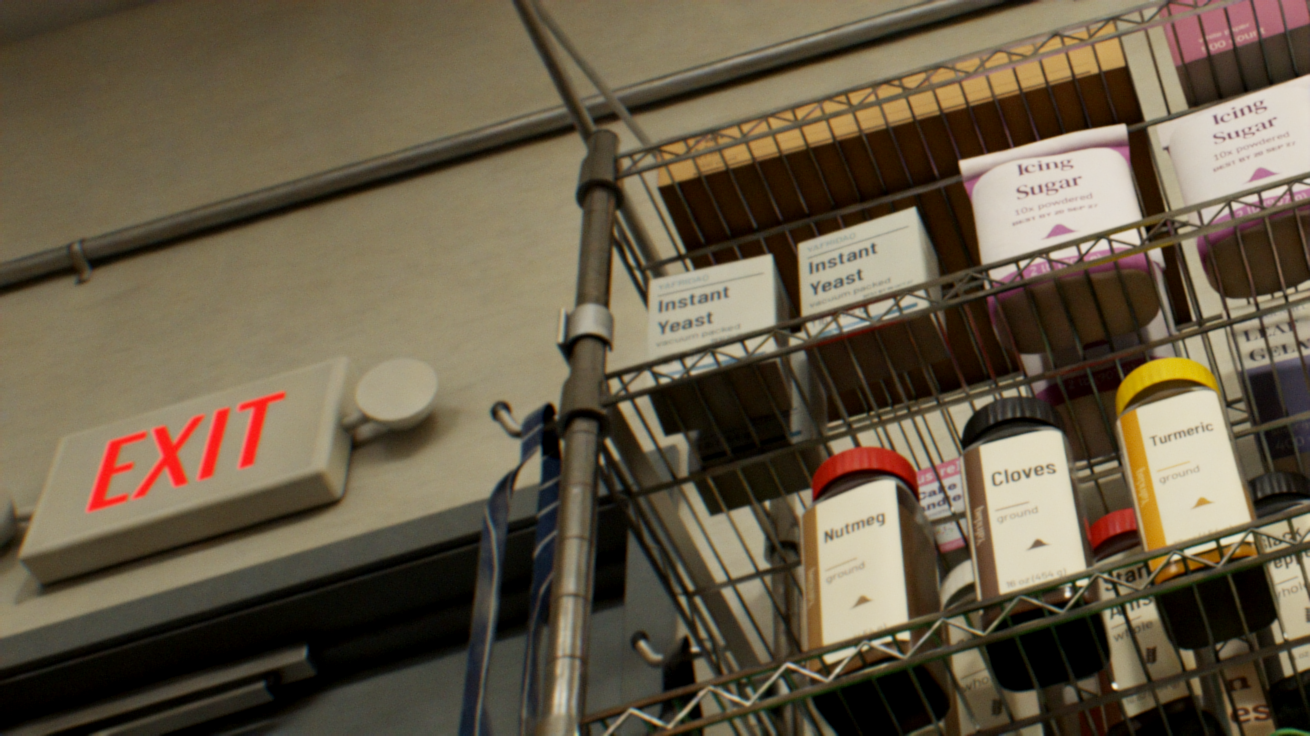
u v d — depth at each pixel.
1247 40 1.784
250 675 2.169
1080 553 1.329
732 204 1.773
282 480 2.231
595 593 2.221
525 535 2.173
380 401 2.287
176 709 2.158
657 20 2.887
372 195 2.699
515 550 2.182
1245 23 1.802
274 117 2.893
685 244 1.788
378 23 3.034
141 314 2.600
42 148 2.954
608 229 1.651
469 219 2.615
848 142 1.759
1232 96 1.802
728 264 1.628
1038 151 1.699
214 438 2.304
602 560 2.214
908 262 1.582
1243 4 1.823
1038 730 1.401
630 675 1.974
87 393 2.499
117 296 2.640
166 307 2.601
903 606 1.325
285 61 3.004
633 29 2.881
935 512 1.721
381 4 3.074
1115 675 1.419
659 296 1.607
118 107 2.999
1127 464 1.388
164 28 3.150
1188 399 1.413
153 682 2.186
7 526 2.291
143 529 2.229
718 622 1.740
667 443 2.230
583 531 1.394
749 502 1.613
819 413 1.645
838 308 1.513
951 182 1.793
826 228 1.807
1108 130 1.704
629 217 2.004
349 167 2.697
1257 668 1.362
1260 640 1.429
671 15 2.890
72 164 2.905
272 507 2.245
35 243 2.771
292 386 2.347
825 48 2.716
